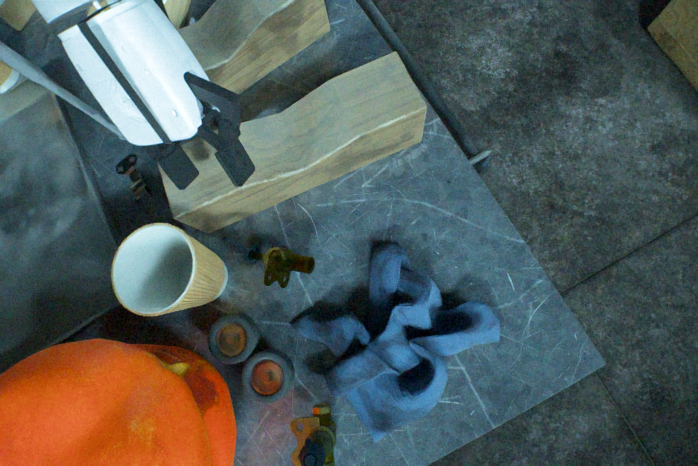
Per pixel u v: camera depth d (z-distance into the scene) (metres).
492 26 1.488
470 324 0.412
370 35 0.550
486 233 0.464
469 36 1.491
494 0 1.514
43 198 0.560
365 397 0.437
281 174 0.437
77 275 0.523
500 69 1.442
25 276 0.534
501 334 0.436
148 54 0.266
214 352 0.430
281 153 0.446
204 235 0.513
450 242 0.468
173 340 0.485
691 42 1.219
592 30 1.428
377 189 0.495
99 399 0.298
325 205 0.500
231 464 0.376
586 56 1.408
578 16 1.449
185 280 0.498
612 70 1.382
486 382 0.426
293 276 0.484
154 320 0.495
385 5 1.576
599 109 1.355
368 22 0.556
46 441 0.277
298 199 0.507
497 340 0.432
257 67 0.533
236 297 0.487
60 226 0.545
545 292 0.440
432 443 0.419
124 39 0.258
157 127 0.308
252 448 0.443
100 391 0.301
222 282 0.472
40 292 0.525
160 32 0.272
